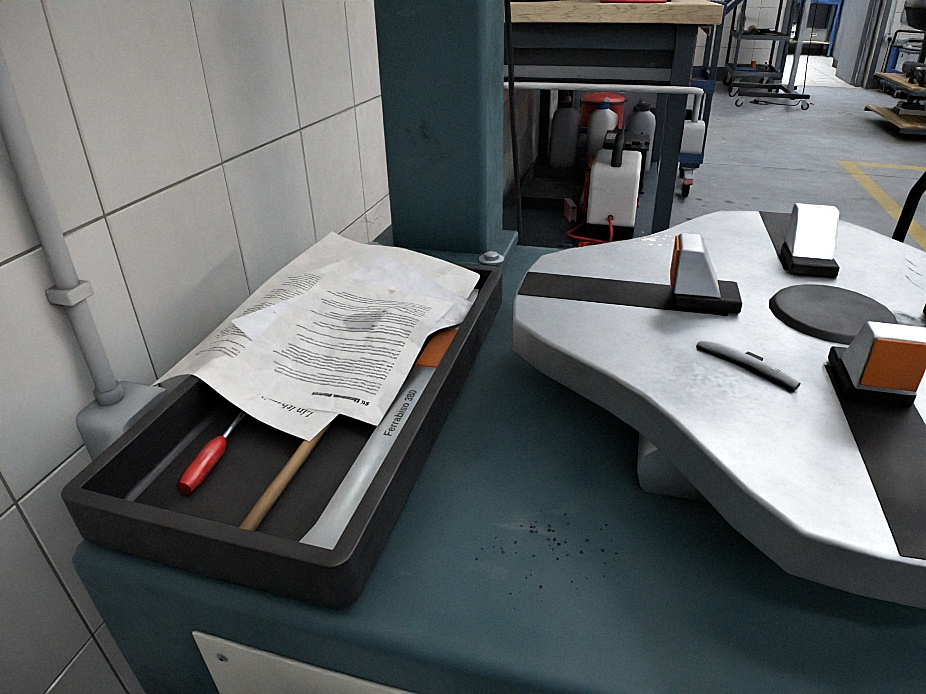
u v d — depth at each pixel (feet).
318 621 1.169
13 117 1.497
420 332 1.911
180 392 1.578
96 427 1.891
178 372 1.716
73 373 1.882
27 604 1.791
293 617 1.180
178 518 1.197
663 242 2.045
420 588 1.220
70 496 1.252
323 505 1.395
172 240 2.246
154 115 2.074
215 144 2.409
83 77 1.774
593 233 6.391
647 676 1.046
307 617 1.176
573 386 1.485
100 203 1.911
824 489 1.043
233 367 1.706
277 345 1.837
